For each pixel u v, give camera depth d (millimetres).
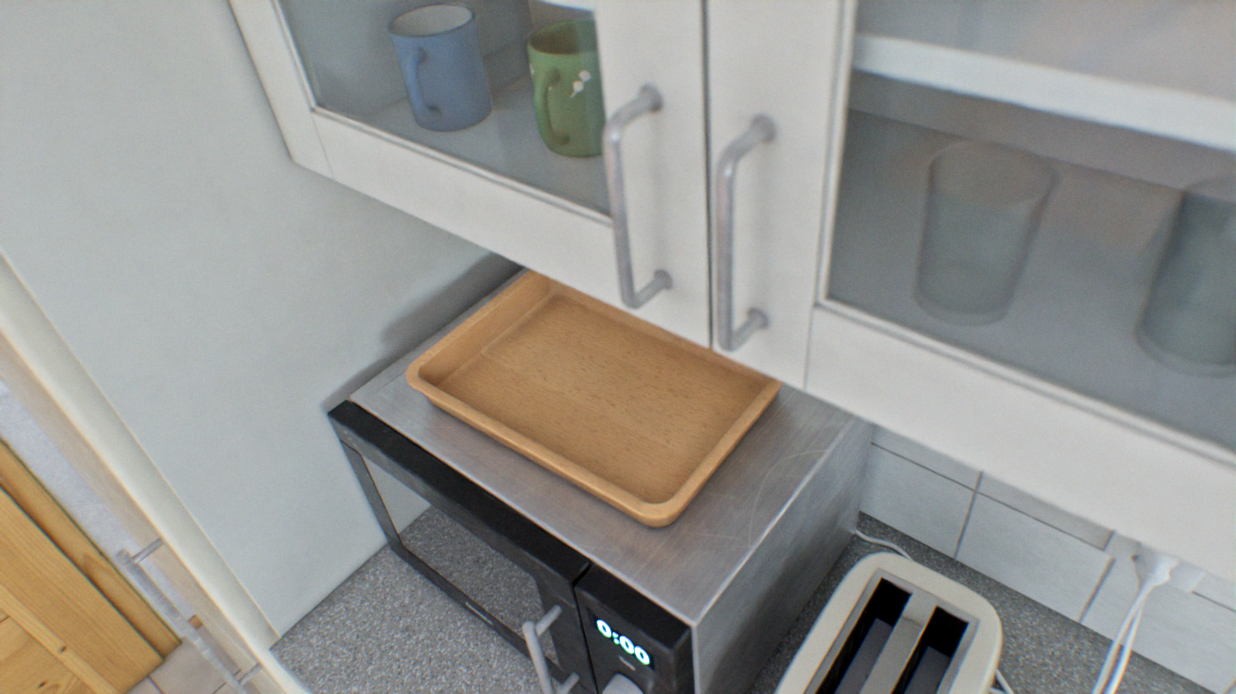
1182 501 391
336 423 927
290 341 890
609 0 438
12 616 1679
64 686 1832
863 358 470
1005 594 1006
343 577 1097
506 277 1130
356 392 950
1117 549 856
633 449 843
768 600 856
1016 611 989
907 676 823
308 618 1061
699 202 482
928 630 812
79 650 1827
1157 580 796
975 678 744
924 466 986
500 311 984
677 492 750
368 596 1078
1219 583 815
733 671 852
